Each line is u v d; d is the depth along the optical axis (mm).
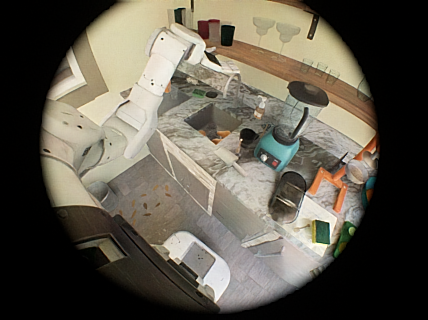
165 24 1141
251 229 859
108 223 88
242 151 849
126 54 1068
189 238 1015
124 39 990
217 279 858
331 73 656
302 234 575
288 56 760
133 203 1510
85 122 203
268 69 666
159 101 431
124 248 77
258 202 665
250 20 779
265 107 1032
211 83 1272
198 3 921
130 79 1212
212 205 1158
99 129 224
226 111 1106
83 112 1062
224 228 1400
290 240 562
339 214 622
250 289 1072
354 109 495
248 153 841
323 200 671
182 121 993
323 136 843
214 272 884
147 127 421
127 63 1115
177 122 985
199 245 1066
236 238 1344
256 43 840
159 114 1027
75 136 157
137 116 415
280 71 632
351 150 754
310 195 688
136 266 70
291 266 763
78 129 162
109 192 1328
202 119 1180
